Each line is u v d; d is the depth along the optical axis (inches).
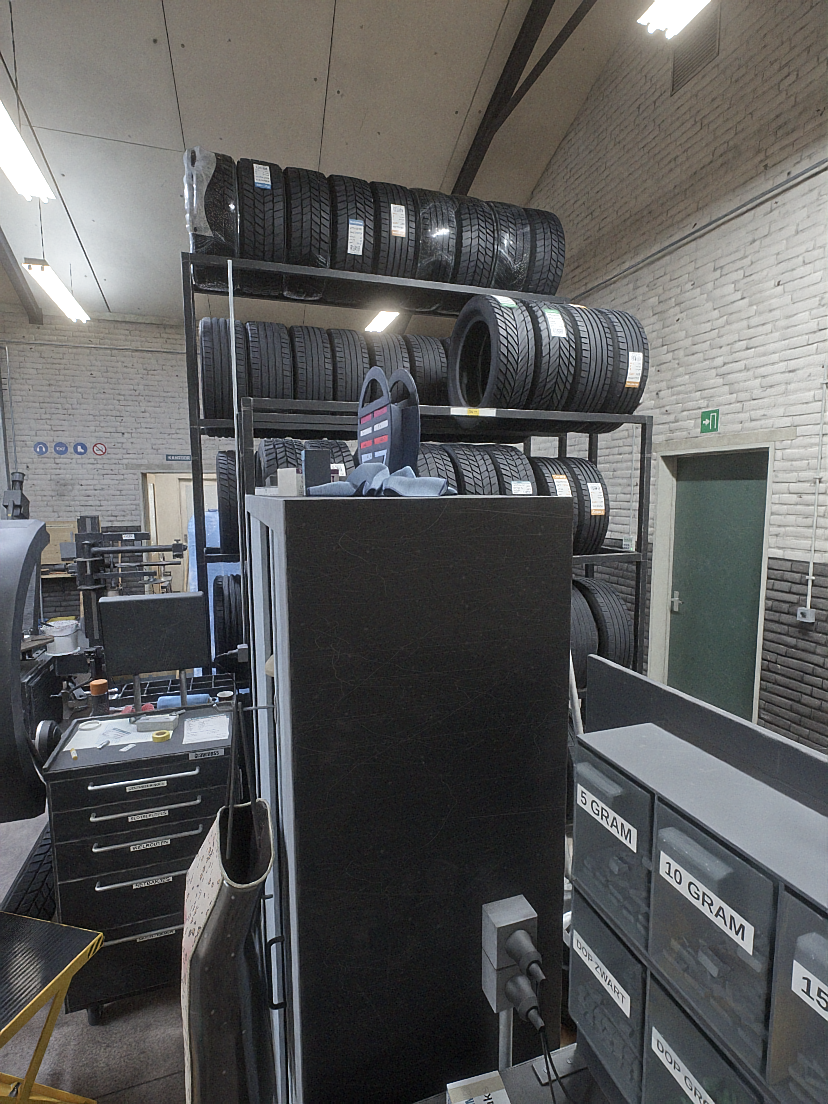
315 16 156.34
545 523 32.10
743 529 145.25
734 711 150.18
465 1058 34.20
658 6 86.73
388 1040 32.34
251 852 43.24
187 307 109.78
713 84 140.97
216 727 81.68
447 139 196.34
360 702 29.65
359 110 182.85
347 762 29.77
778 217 126.44
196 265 112.64
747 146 132.91
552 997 35.88
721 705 154.08
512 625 32.11
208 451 278.27
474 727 32.01
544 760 33.78
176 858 75.39
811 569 121.94
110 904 73.29
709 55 141.76
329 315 278.63
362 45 164.68
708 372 146.09
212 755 75.39
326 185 114.42
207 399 111.52
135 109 174.32
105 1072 71.18
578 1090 31.56
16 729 70.55
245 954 35.86
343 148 194.85
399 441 41.91
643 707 27.02
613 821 21.66
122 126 178.80
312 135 189.10
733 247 137.57
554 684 33.44
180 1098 68.07
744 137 133.56
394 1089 32.81
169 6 150.17
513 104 172.80
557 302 135.19
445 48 168.09
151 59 161.70
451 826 32.20
